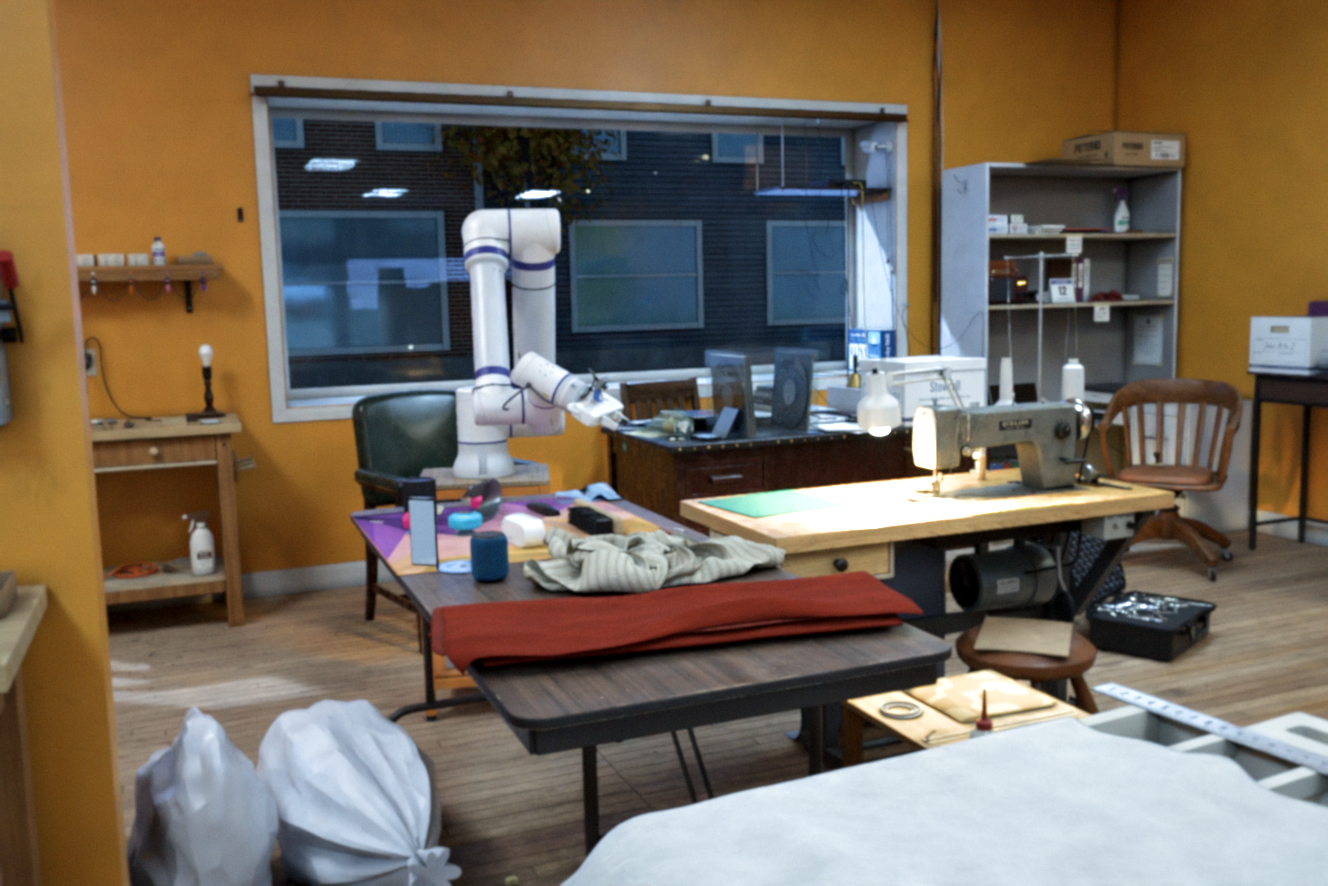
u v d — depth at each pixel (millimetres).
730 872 1304
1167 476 5205
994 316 6511
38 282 1783
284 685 4068
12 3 1733
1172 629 4045
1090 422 3252
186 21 4956
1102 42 6823
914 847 1345
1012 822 1415
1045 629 2902
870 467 4782
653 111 5726
